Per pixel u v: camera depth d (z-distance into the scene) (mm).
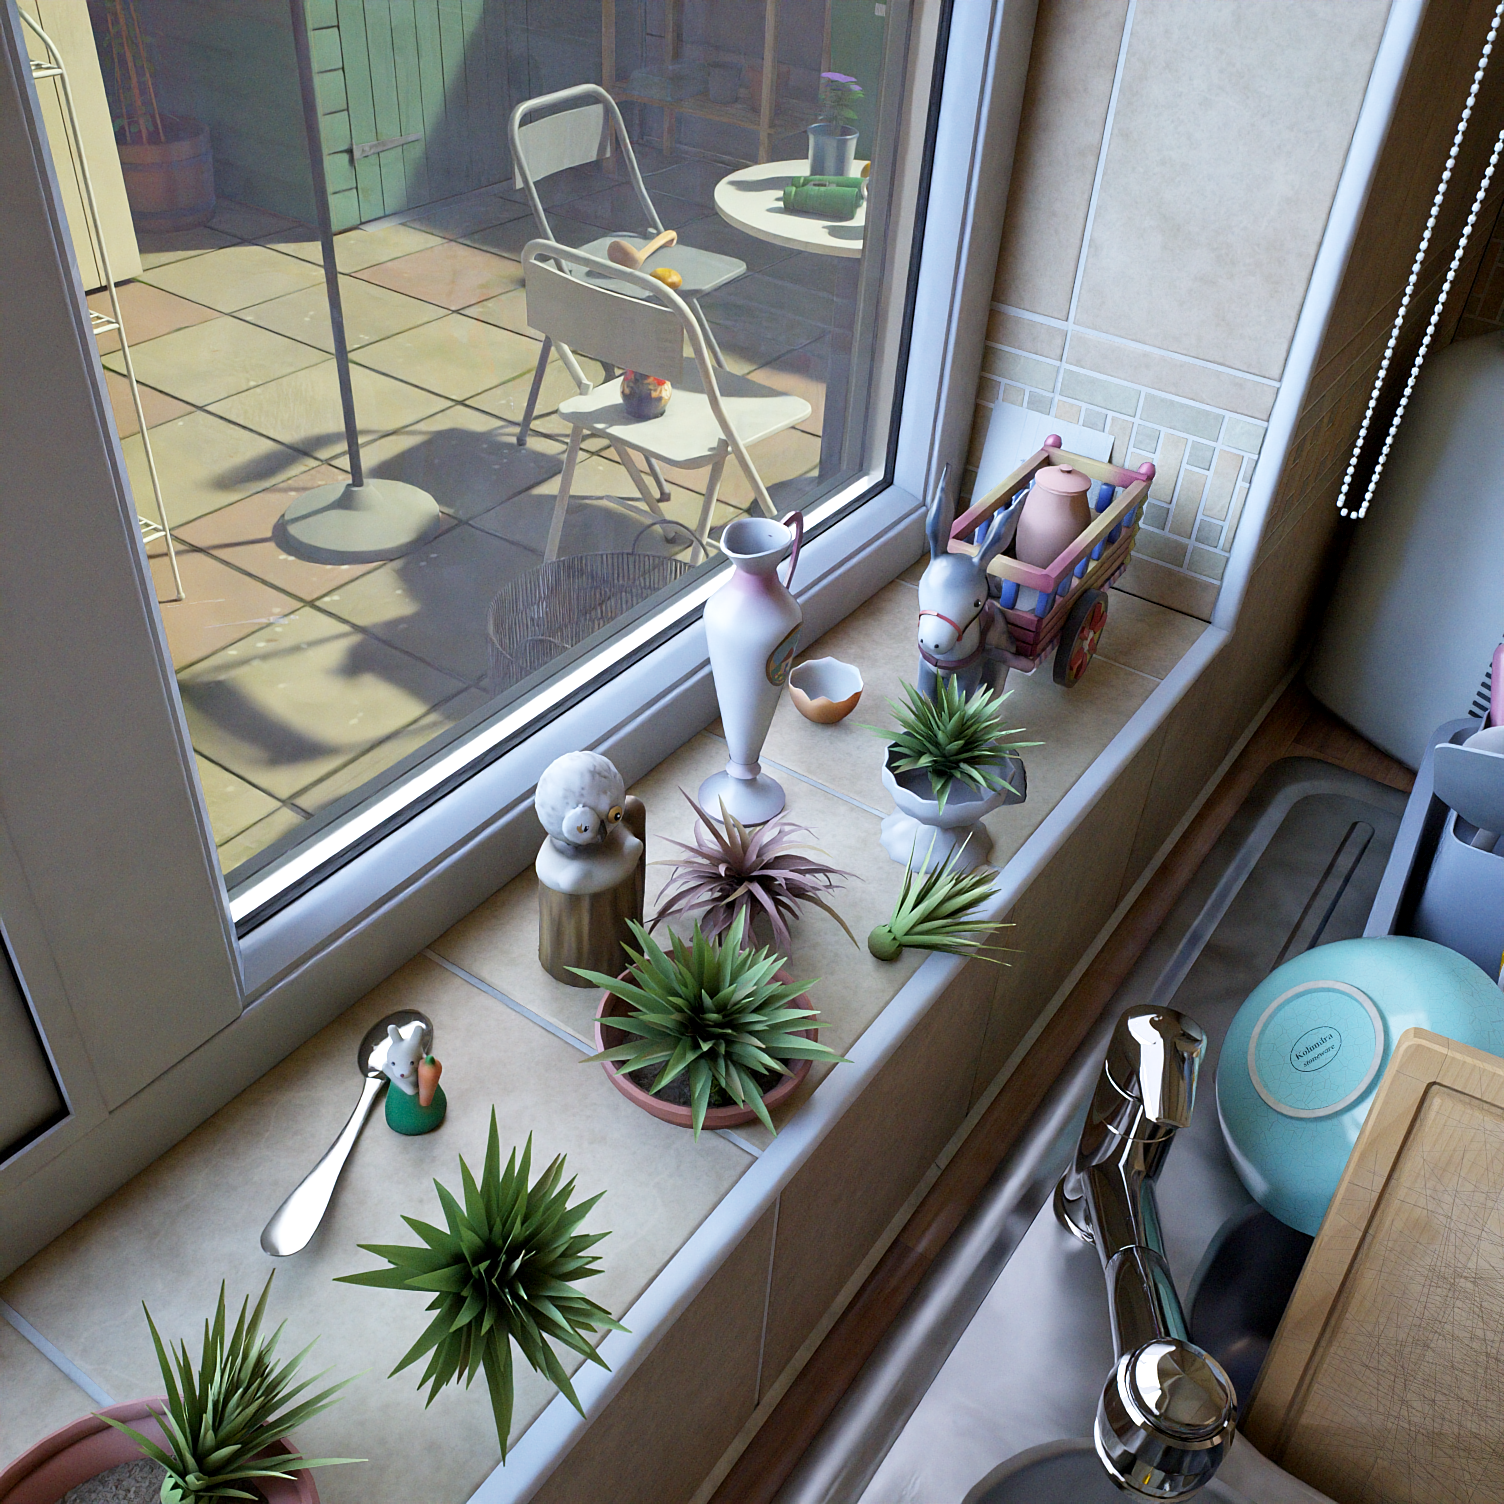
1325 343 831
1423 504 1045
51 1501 449
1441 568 1046
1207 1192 816
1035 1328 743
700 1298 552
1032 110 834
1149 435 891
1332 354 861
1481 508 1005
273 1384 452
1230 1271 828
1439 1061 689
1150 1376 535
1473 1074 684
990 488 963
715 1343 592
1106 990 932
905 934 663
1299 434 872
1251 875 1033
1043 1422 703
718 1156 578
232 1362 447
